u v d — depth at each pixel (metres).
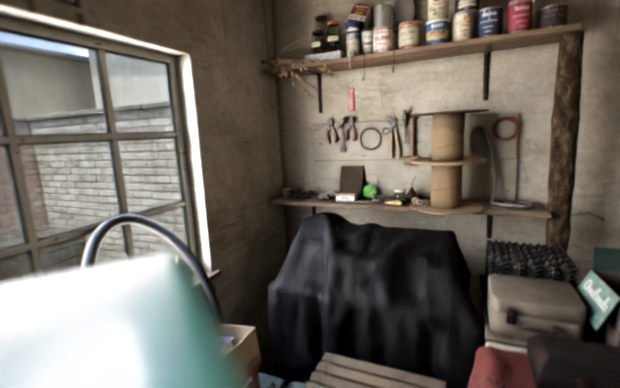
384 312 1.401
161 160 2.948
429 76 1.931
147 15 1.377
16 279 3.147
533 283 1.268
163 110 2.832
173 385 0.120
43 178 3.755
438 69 1.905
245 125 2.011
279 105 2.365
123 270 0.229
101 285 0.207
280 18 2.246
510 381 0.969
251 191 2.087
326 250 1.631
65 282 0.214
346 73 2.127
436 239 1.500
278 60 1.983
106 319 0.167
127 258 1.453
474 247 1.995
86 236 3.612
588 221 1.741
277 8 2.242
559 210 1.593
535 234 1.852
